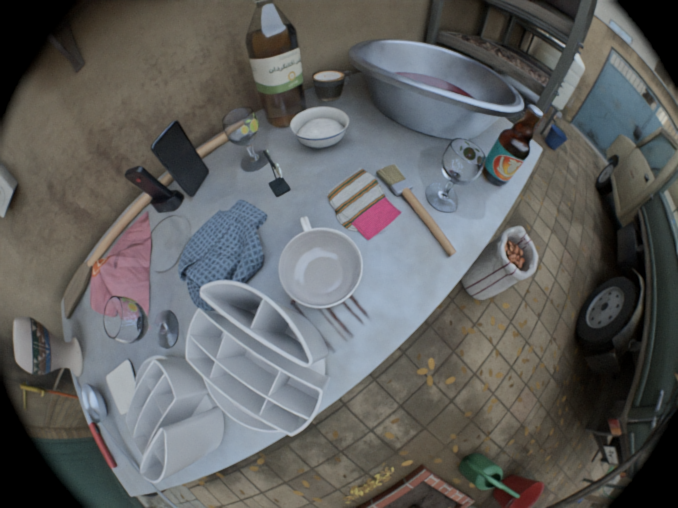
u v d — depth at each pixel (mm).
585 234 1293
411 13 433
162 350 242
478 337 1014
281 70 304
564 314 1016
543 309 1051
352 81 534
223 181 370
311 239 286
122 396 187
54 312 221
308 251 296
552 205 1407
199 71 289
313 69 476
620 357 467
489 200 352
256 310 271
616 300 628
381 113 454
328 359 252
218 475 648
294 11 292
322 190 355
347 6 337
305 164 380
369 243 316
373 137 413
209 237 298
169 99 287
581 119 2093
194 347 200
